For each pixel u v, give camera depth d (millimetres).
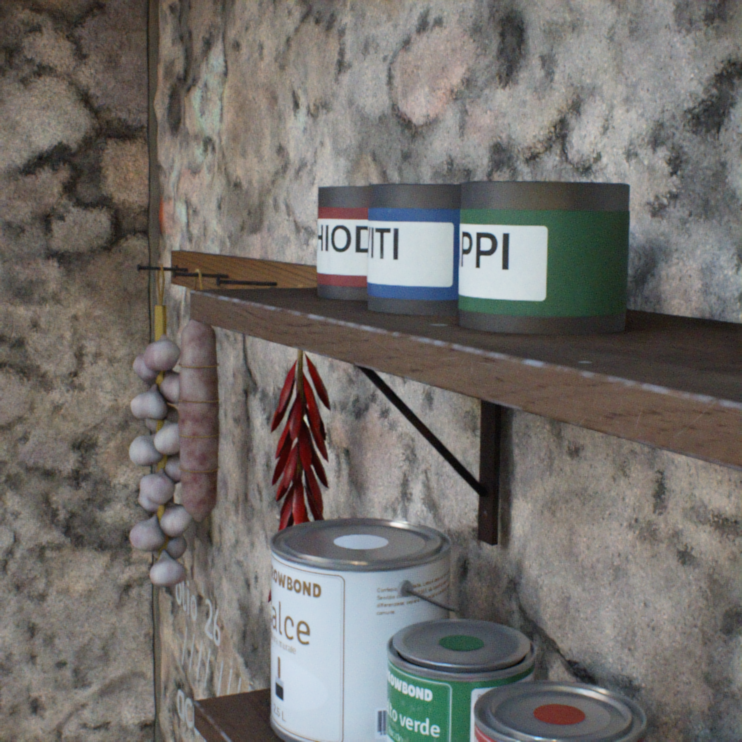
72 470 2026
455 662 860
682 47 861
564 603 1005
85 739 2084
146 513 2081
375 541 1041
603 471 959
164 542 1795
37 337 1975
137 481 2070
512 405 603
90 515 2046
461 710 855
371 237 852
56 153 1954
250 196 1643
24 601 2010
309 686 990
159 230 2028
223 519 1773
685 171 866
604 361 584
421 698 863
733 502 830
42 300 1969
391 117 1257
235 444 1720
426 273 822
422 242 820
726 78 825
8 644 2007
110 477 2052
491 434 1075
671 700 901
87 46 1944
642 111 908
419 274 824
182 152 1886
